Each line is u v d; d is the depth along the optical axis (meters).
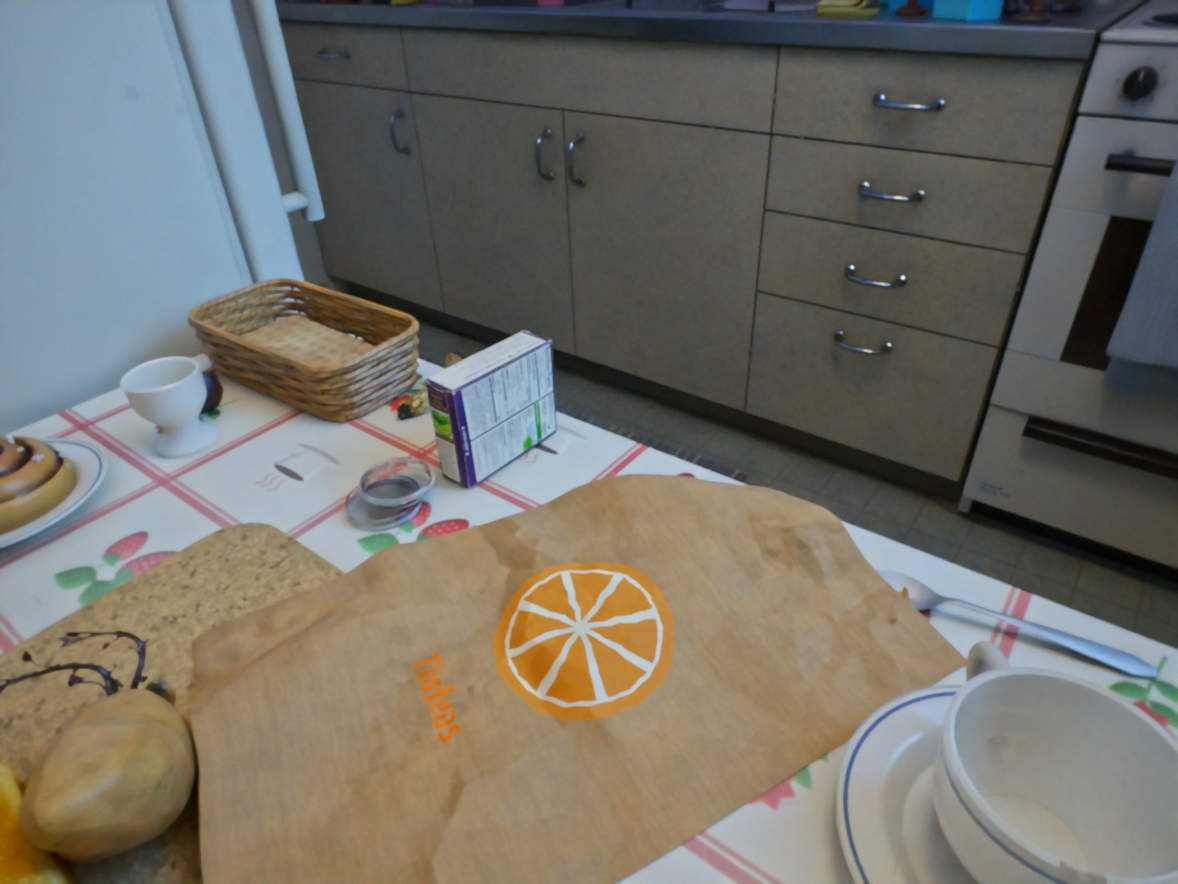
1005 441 1.388
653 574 0.393
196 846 0.291
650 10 1.533
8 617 0.400
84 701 0.349
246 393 0.592
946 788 0.253
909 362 1.444
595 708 0.338
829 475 1.698
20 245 0.541
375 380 0.552
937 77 1.193
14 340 0.557
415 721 0.333
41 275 0.557
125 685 0.356
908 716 0.317
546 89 1.654
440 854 0.285
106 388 0.619
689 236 1.609
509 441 0.492
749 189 1.476
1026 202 1.200
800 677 0.350
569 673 0.349
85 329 0.592
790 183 1.420
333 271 2.514
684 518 0.413
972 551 1.480
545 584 0.393
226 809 0.286
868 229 1.372
